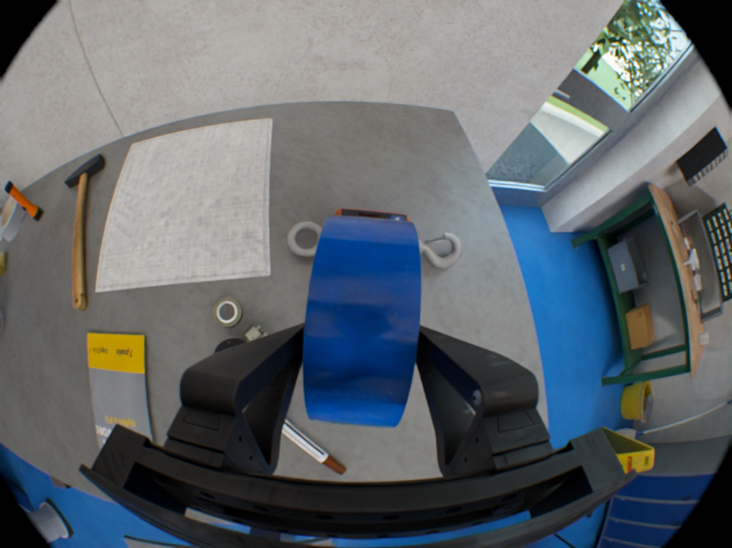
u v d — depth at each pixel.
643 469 0.728
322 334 0.117
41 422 0.198
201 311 0.346
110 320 0.309
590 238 1.578
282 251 0.391
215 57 0.363
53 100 0.211
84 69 0.213
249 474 0.054
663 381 1.148
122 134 0.435
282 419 0.103
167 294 0.342
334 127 0.480
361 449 0.328
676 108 0.433
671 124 0.521
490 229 0.470
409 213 0.447
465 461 0.072
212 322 0.345
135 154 0.395
